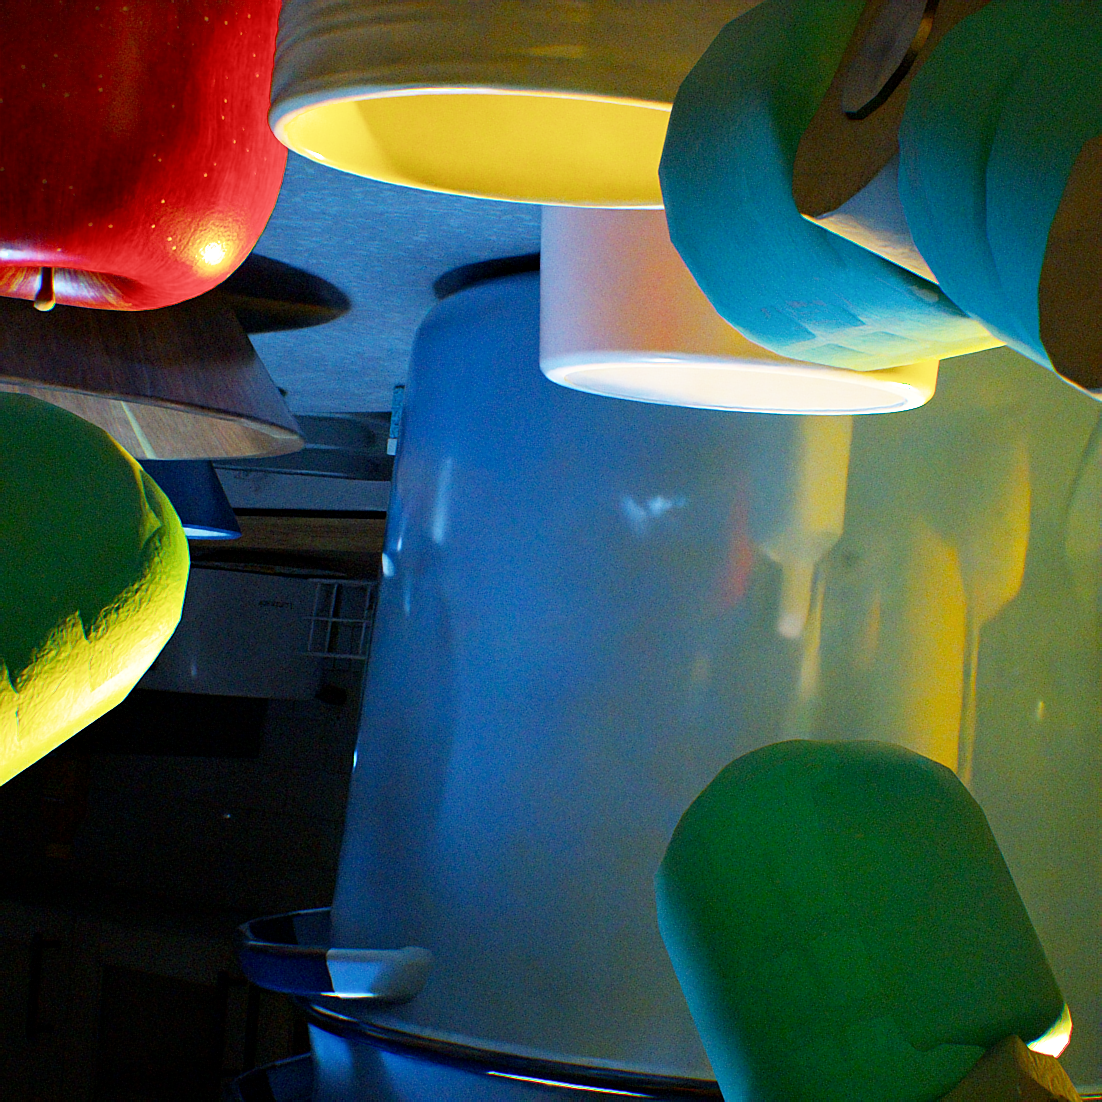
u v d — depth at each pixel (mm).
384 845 720
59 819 3669
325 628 3480
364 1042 694
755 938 173
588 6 257
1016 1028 170
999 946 172
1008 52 108
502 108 315
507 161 316
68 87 371
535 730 680
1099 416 678
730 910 175
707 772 657
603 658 671
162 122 378
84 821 4029
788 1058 170
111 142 374
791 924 172
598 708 670
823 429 662
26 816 4068
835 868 172
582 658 675
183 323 761
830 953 170
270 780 3768
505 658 690
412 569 732
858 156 123
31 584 157
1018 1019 170
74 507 160
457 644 705
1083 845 667
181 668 3314
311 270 772
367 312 857
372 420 1689
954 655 658
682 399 551
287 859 3731
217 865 3824
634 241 489
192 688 3318
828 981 170
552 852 671
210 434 904
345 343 945
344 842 758
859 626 656
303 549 2875
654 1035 652
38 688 158
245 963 733
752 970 173
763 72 136
